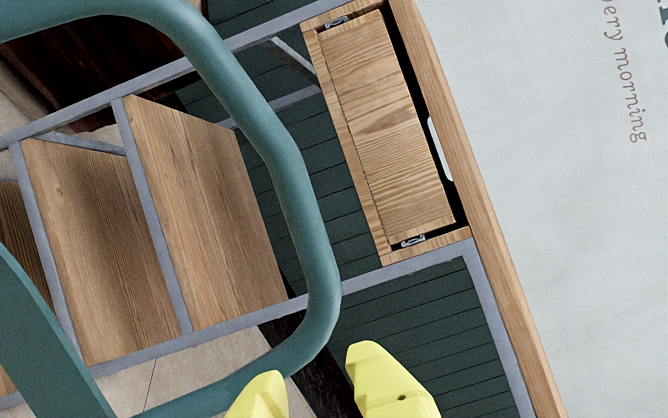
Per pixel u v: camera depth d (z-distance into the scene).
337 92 1.279
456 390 3.547
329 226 3.028
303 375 3.205
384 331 3.336
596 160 2.910
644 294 3.280
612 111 2.799
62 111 1.392
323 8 1.294
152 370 2.056
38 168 1.405
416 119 1.249
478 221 1.223
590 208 3.029
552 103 2.776
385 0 1.278
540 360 1.193
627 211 3.042
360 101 1.270
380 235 1.254
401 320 3.304
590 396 3.615
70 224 1.442
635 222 3.072
